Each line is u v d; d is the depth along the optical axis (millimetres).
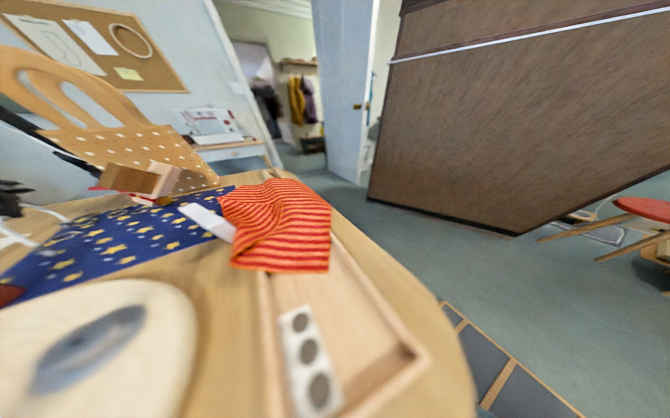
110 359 110
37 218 323
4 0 679
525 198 786
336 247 217
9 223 310
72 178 1168
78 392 98
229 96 1242
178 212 323
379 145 973
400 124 822
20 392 99
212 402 105
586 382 486
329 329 135
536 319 634
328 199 1593
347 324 138
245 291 171
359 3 845
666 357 527
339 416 92
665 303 666
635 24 384
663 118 454
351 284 170
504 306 679
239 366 120
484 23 484
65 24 770
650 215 627
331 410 97
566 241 988
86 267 207
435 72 616
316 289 166
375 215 1315
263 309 138
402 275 181
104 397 96
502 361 499
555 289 734
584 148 570
